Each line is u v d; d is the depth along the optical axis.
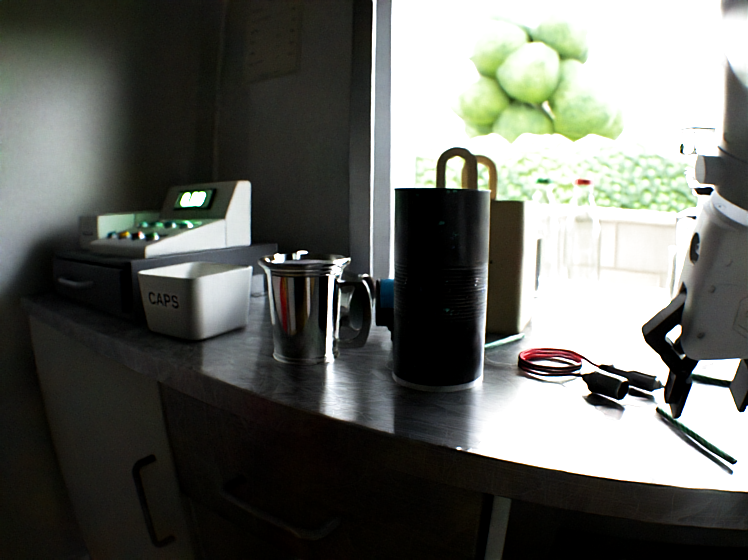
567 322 0.770
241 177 1.270
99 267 0.755
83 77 1.010
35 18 0.827
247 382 0.500
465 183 0.822
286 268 0.531
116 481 0.752
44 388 0.915
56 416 0.895
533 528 0.537
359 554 0.456
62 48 0.928
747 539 0.647
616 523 0.800
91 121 1.063
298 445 0.473
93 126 1.072
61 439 0.908
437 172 0.715
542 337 0.684
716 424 0.361
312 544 0.490
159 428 0.615
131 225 0.974
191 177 1.379
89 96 1.041
